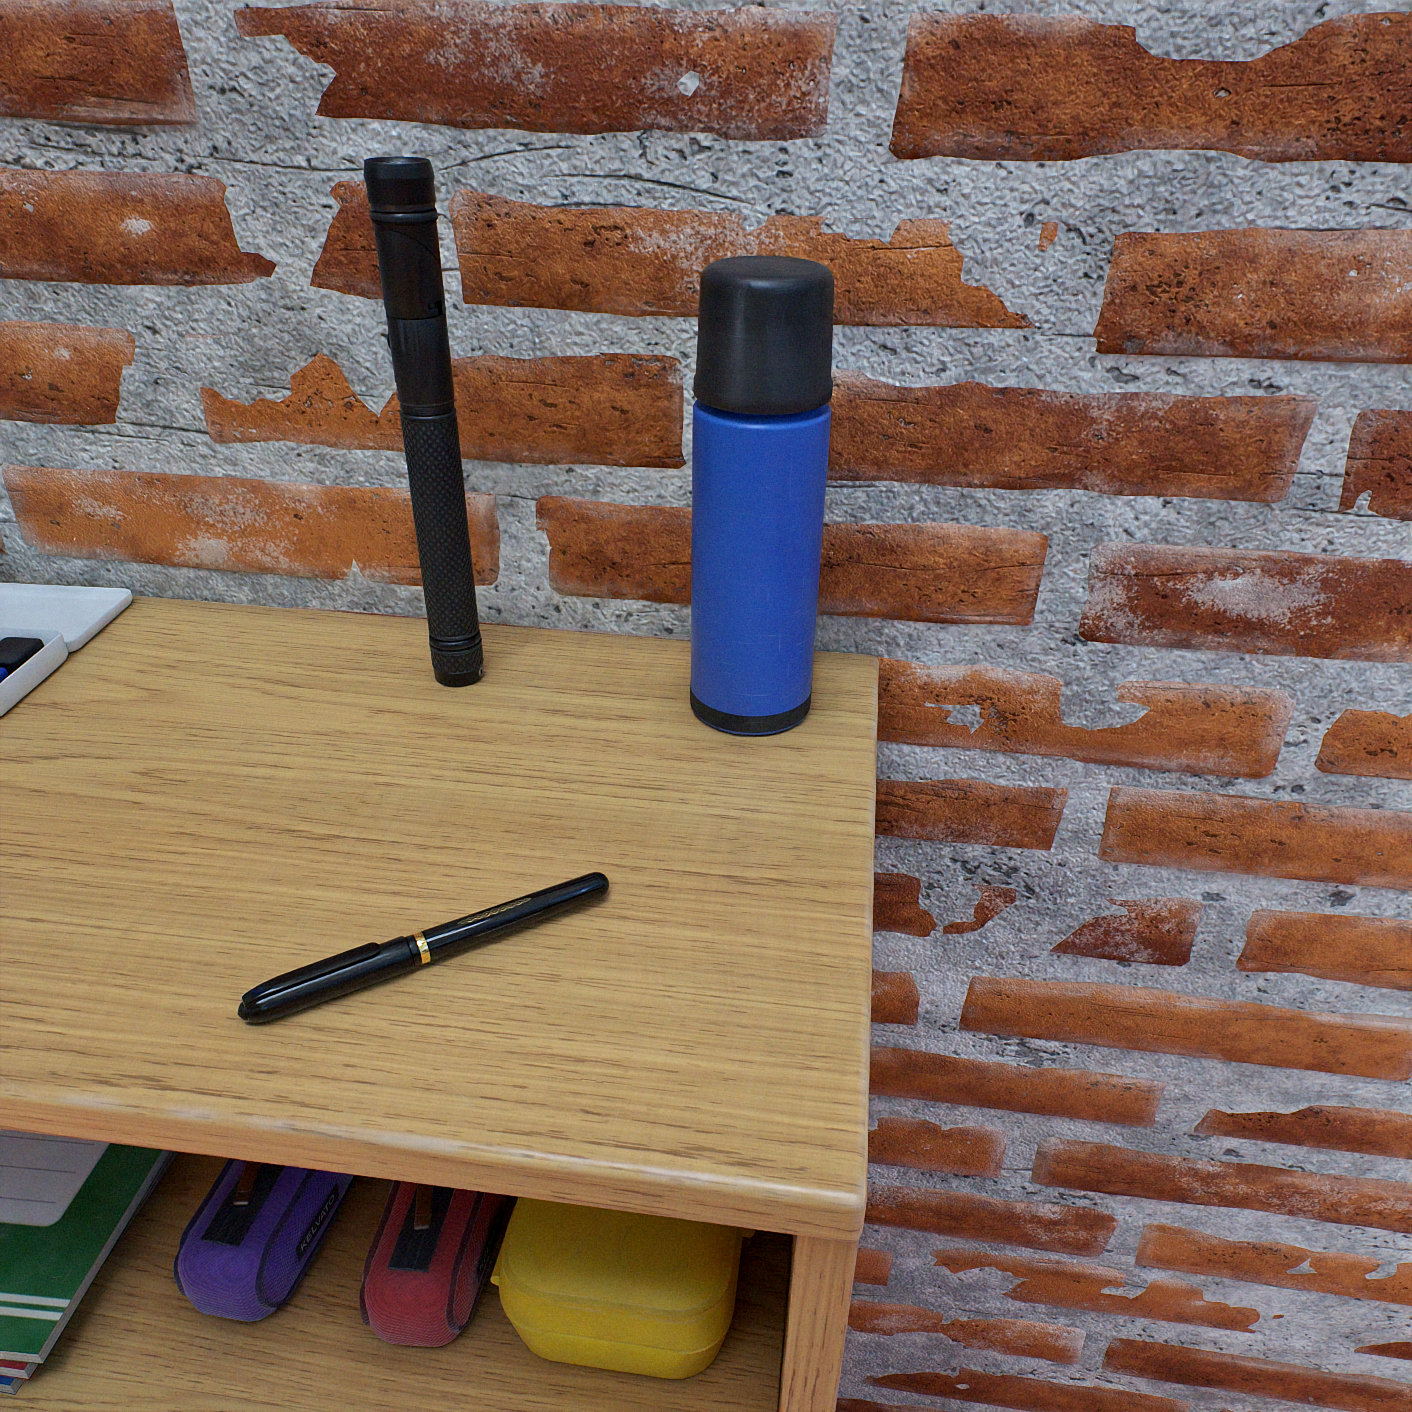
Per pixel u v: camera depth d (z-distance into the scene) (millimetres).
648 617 628
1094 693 612
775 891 451
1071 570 578
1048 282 508
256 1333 580
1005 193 493
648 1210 349
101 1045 380
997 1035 757
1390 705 593
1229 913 680
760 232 514
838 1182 339
